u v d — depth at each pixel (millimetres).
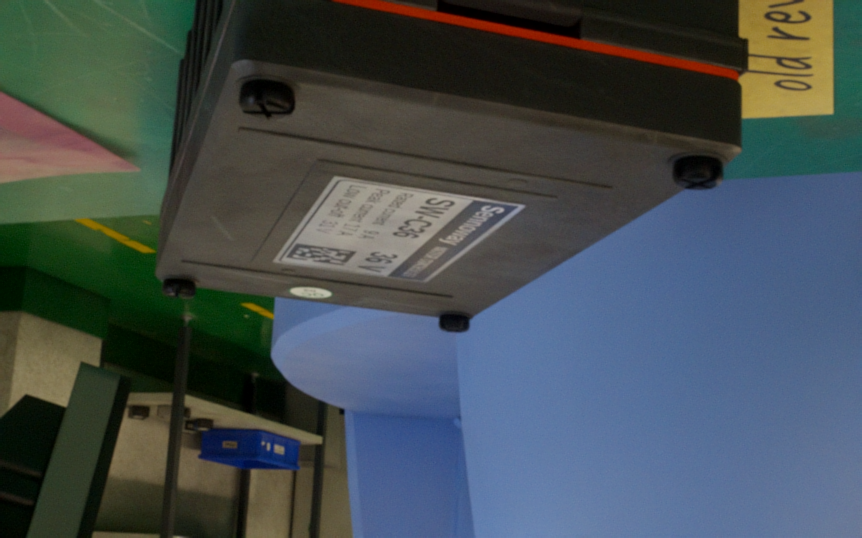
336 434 6279
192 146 228
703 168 193
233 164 213
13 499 144
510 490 405
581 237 242
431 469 701
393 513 692
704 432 379
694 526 379
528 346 408
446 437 706
